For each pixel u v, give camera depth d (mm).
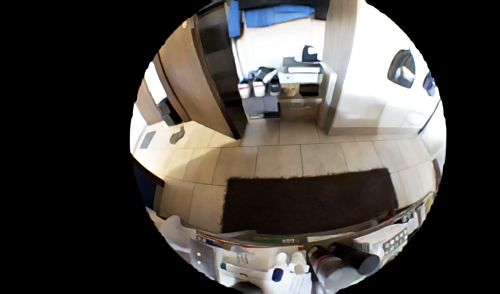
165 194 620
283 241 416
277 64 936
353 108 731
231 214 605
